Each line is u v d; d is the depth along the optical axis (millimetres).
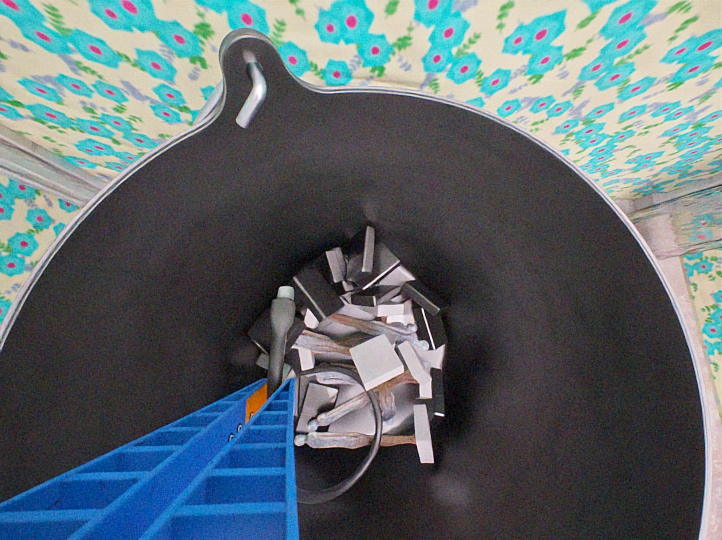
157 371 173
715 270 364
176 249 166
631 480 143
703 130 251
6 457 103
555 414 190
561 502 164
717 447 356
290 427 81
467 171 182
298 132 161
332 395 290
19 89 176
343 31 149
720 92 205
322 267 293
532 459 192
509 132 146
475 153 168
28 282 109
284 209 220
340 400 317
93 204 118
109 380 143
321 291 270
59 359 122
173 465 65
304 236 276
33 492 53
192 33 146
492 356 260
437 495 223
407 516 215
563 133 246
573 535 151
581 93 200
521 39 158
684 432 130
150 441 77
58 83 173
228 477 59
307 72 173
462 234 235
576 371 181
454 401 293
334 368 282
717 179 340
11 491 103
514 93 197
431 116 155
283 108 142
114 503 50
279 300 145
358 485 252
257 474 59
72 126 211
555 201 160
